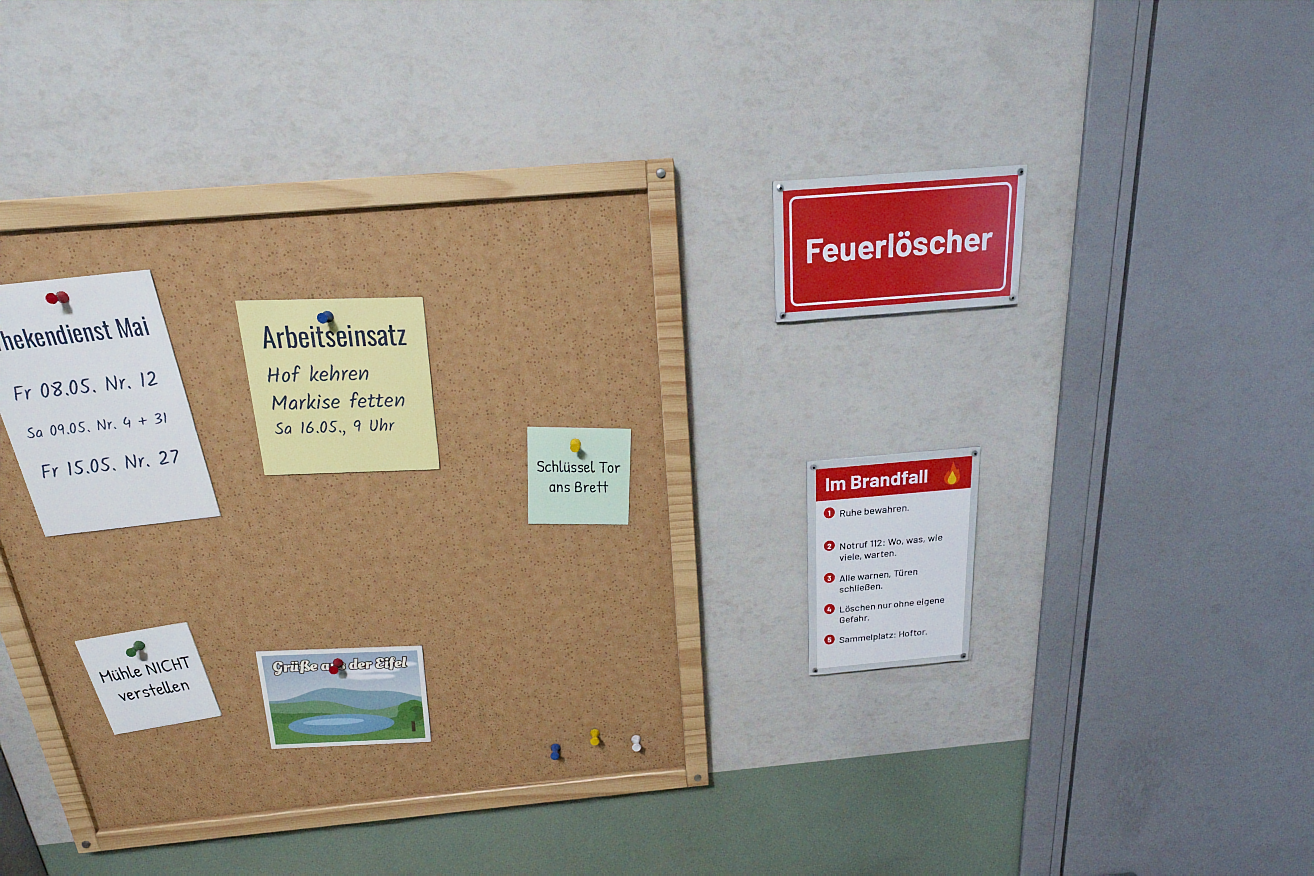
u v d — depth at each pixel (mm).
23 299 581
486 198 581
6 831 698
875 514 693
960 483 690
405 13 557
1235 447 699
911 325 651
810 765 772
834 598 714
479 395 629
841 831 799
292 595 666
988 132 611
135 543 643
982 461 691
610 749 735
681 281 626
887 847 809
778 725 756
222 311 595
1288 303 664
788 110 595
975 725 773
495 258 599
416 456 638
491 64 571
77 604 654
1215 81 607
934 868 822
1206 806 817
